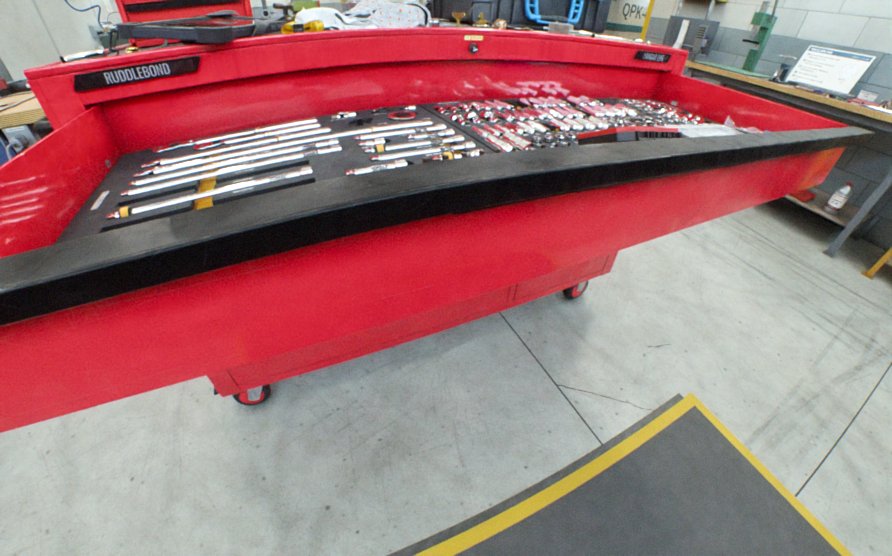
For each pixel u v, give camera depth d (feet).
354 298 0.882
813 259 6.155
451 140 1.716
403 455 3.304
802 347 4.325
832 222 7.544
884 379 3.846
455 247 0.920
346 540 2.671
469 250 0.948
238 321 0.771
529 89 2.548
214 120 1.813
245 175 1.425
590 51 2.464
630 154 0.887
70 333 0.597
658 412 3.632
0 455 2.850
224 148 1.651
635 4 15.720
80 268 0.463
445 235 0.881
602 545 2.617
